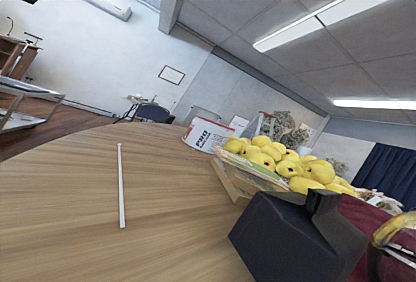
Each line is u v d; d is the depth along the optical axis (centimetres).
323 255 9.7
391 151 403.7
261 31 250.2
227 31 282.6
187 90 349.3
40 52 247.5
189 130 52.3
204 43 342.3
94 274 8.7
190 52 335.4
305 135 373.9
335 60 257.1
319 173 44.1
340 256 9.4
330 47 231.6
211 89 370.9
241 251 13.6
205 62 350.0
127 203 14.9
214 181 27.8
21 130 124.4
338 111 504.5
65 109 231.1
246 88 408.0
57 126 157.7
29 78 249.0
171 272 10.2
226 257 12.9
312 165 47.9
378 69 242.4
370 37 190.8
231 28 269.8
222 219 17.8
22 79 246.8
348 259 10.0
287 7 189.9
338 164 310.8
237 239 14.4
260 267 11.9
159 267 10.3
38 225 10.1
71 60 264.0
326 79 328.7
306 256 10.2
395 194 360.5
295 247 10.9
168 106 344.5
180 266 10.8
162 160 28.7
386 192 377.0
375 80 272.8
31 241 9.1
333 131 551.0
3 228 9.3
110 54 282.7
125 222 12.7
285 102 473.4
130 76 302.9
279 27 227.6
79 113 236.4
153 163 26.0
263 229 13.1
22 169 14.4
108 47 279.2
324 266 9.4
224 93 386.7
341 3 155.9
